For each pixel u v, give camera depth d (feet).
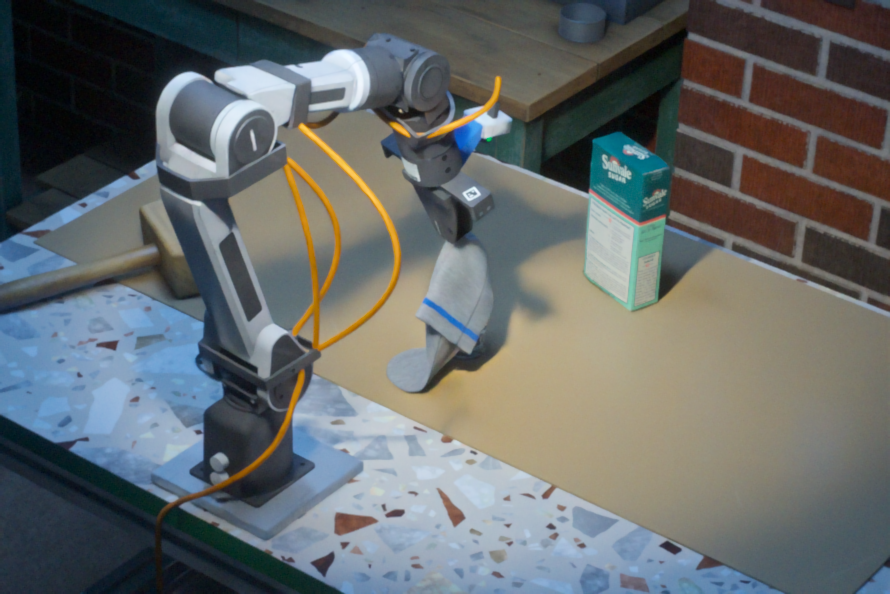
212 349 7.733
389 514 7.876
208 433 7.803
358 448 8.174
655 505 7.957
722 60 10.904
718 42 10.892
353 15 11.113
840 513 7.960
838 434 8.338
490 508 7.924
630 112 12.302
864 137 10.603
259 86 7.168
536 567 7.676
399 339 8.726
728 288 9.107
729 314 8.955
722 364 8.674
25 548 11.748
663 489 8.033
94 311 8.818
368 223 9.402
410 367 8.564
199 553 7.983
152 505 7.946
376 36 7.779
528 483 8.047
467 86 10.624
